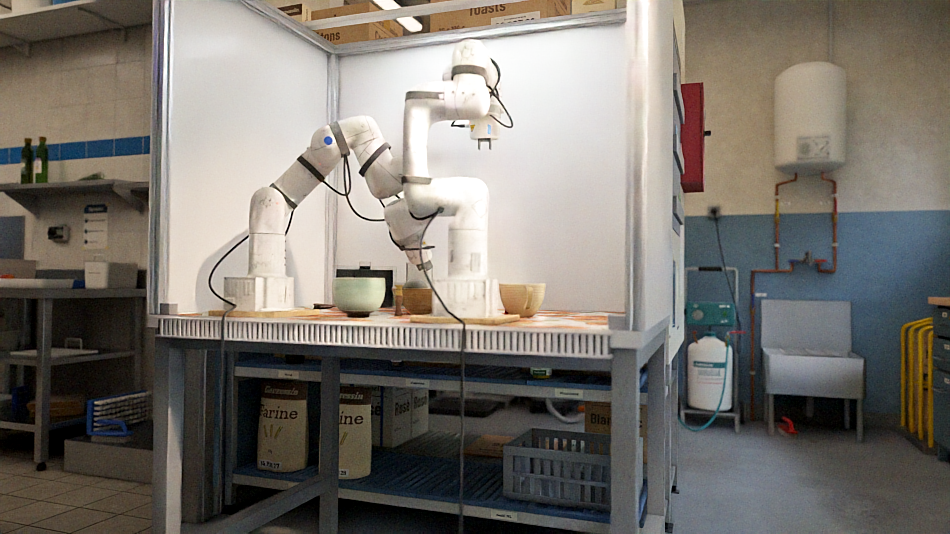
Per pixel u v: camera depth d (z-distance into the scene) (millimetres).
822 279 4106
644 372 2283
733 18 4318
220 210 1760
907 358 3942
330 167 1667
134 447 2852
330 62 2241
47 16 3434
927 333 3760
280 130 2002
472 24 2256
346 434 2348
